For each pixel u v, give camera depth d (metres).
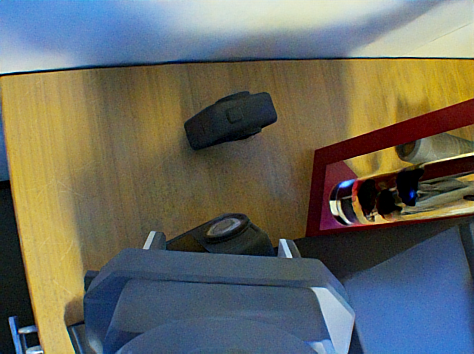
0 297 1.011
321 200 0.491
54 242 0.395
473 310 0.302
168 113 0.456
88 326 0.217
